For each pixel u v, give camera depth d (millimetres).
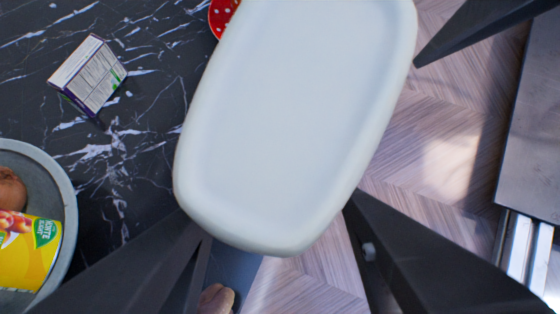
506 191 407
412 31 74
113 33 561
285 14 75
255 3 75
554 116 439
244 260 432
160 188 468
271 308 413
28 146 409
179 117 505
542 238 394
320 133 75
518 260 386
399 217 90
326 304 413
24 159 422
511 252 389
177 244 89
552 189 407
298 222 75
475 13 125
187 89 521
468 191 456
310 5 75
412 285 66
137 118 506
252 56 76
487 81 513
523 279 386
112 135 497
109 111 511
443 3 566
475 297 62
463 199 453
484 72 519
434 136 485
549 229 397
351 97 75
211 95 75
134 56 544
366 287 100
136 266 79
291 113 75
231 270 429
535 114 441
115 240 445
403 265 72
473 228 439
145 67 537
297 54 75
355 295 416
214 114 76
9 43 560
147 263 80
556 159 420
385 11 74
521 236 395
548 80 458
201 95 76
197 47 547
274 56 76
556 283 415
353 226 106
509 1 118
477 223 442
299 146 75
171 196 463
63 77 446
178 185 76
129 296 69
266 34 76
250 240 75
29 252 344
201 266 107
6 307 396
